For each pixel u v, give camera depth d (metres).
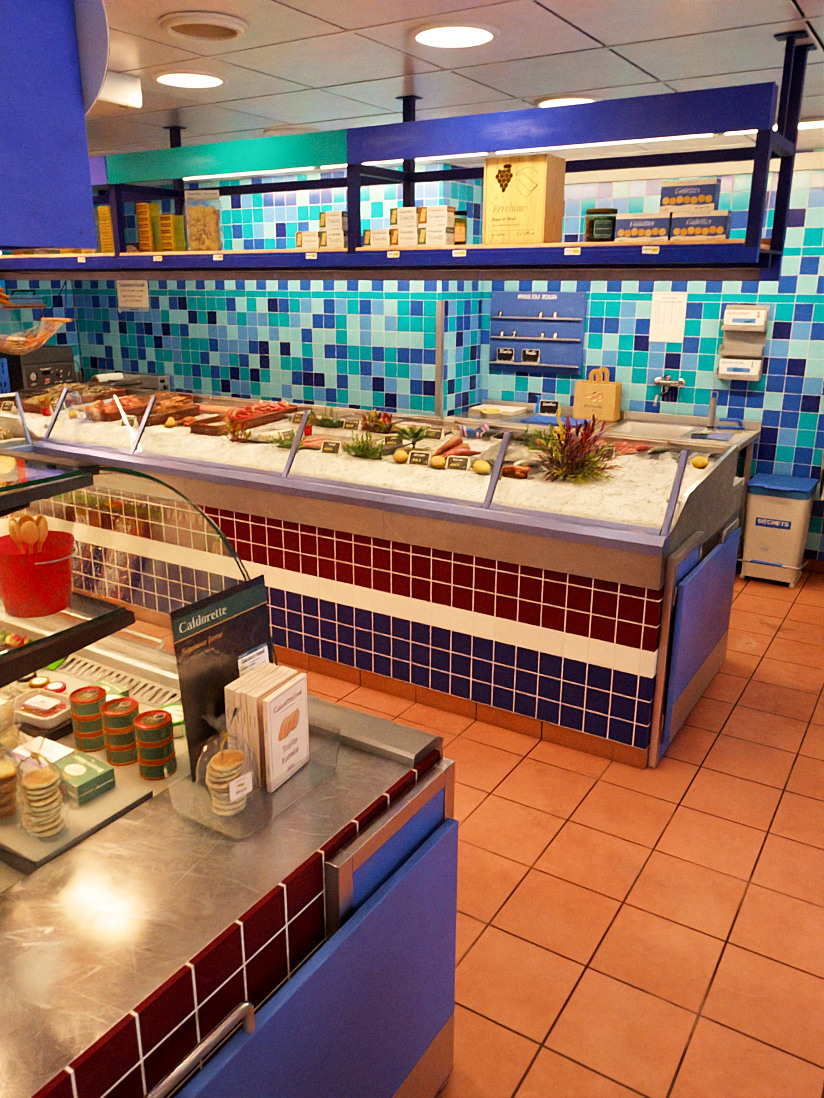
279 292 6.542
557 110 2.843
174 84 3.311
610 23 2.560
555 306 6.002
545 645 3.388
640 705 3.230
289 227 6.348
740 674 4.101
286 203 6.311
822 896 2.621
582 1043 2.114
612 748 3.345
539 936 2.459
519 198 3.029
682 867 2.749
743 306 5.365
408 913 1.623
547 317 6.026
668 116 2.667
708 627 3.590
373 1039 1.581
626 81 3.301
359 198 3.379
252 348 6.819
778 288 5.240
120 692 2.014
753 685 3.989
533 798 3.115
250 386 6.926
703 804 3.081
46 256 4.399
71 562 1.497
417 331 5.982
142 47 2.830
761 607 4.944
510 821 2.982
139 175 3.903
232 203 6.577
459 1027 2.158
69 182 1.558
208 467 4.167
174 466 4.262
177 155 3.756
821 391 5.250
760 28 2.606
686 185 2.748
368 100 3.654
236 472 4.064
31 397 5.552
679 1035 2.137
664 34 2.673
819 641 4.478
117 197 4.055
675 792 3.153
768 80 3.278
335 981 1.431
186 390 7.323
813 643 4.453
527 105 3.753
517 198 3.033
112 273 4.751
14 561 1.418
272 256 3.630
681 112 2.645
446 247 3.194
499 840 2.880
